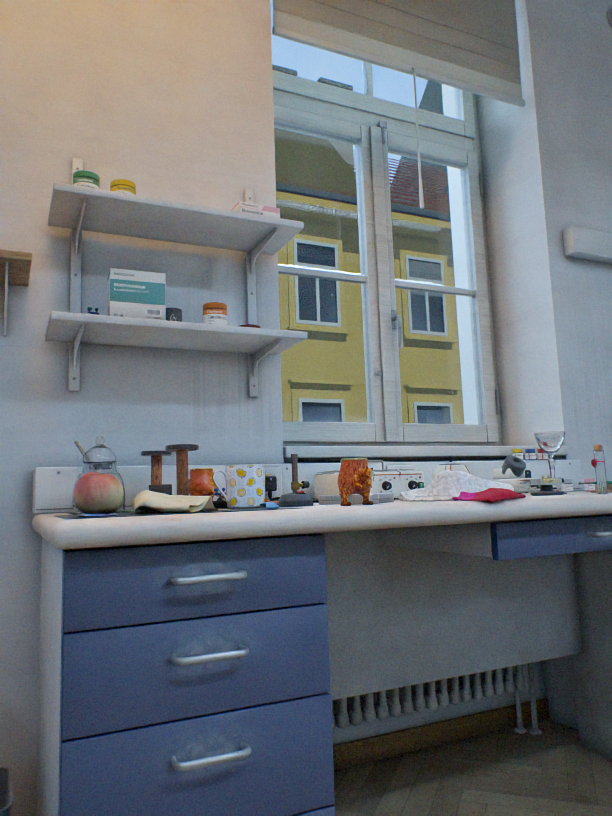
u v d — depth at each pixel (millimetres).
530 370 2481
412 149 2589
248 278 1862
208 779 1008
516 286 2562
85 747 941
